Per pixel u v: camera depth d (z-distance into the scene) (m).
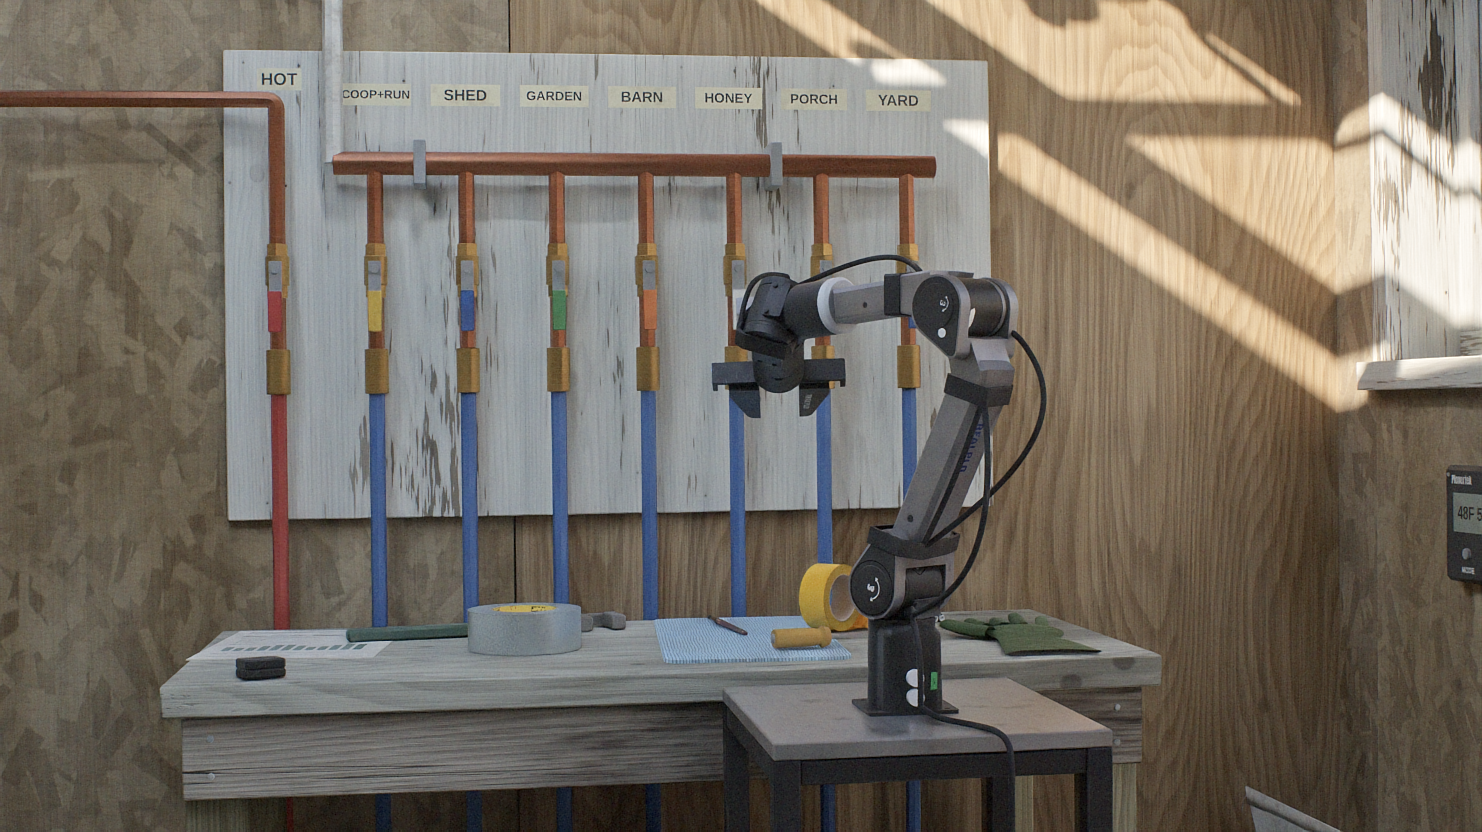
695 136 2.615
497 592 2.594
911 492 1.825
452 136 2.566
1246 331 2.755
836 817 2.664
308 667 2.082
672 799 2.630
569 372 2.540
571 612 2.200
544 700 2.006
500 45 2.594
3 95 2.427
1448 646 2.461
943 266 2.667
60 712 2.507
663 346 2.609
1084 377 2.718
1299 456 2.767
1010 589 2.702
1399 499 2.592
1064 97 2.714
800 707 1.873
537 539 2.602
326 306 2.541
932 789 2.685
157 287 2.526
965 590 2.692
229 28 2.540
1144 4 2.732
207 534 2.536
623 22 2.619
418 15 2.577
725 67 2.621
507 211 2.577
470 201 2.518
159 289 2.526
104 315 2.516
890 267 2.656
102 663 2.515
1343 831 2.767
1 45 2.495
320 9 2.558
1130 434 2.728
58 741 2.506
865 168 2.592
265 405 2.529
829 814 2.589
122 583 2.519
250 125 2.526
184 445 2.531
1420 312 2.625
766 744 1.713
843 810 2.666
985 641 2.250
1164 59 2.736
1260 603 2.758
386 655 2.180
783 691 1.981
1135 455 2.730
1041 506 2.709
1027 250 2.705
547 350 2.536
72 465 2.509
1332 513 2.775
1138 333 2.730
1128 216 2.728
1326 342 2.774
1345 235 2.744
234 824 1.987
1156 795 2.735
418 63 2.559
